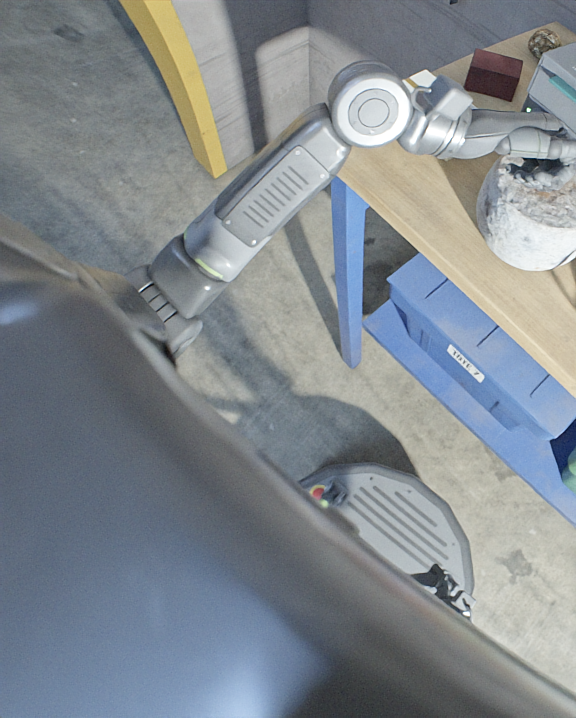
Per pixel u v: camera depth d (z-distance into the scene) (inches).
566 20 31.49
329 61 50.91
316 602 3.45
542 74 23.07
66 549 2.85
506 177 21.51
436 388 51.74
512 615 55.42
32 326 3.15
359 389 56.58
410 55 43.29
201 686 2.94
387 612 3.71
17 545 2.77
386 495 45.20
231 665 3.06
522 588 56.59
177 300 15.60
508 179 21.51
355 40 45.66
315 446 53.46
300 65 52.57
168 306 15.67
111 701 2.72
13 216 47.16
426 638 3.76
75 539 2.89
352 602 3.59
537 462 53.10
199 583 3.15
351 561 3.87
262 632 3.22
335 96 13.49
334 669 3.32
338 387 55.87
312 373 55.28
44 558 2.80
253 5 40.47
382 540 44.11
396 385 58.06
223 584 3.21
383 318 51.81
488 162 26.06
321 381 55.40
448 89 12.21
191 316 16.26
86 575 2.86
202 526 3.28
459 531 46.61
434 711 3.47
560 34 31.31
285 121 59.45
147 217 52.41
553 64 22.20
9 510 2.80
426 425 58.00
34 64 52.44
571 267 25.87
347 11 42.73
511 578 56.51
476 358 42.10
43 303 3.26
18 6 53.88
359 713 3.27
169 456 3.34
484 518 57.36
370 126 14.47
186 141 56.36
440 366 52.09
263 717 3.03
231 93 47.27
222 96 46.52
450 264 23.81
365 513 44.25
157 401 3.50
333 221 30.69
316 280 58.03
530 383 43.03
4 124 49.53
